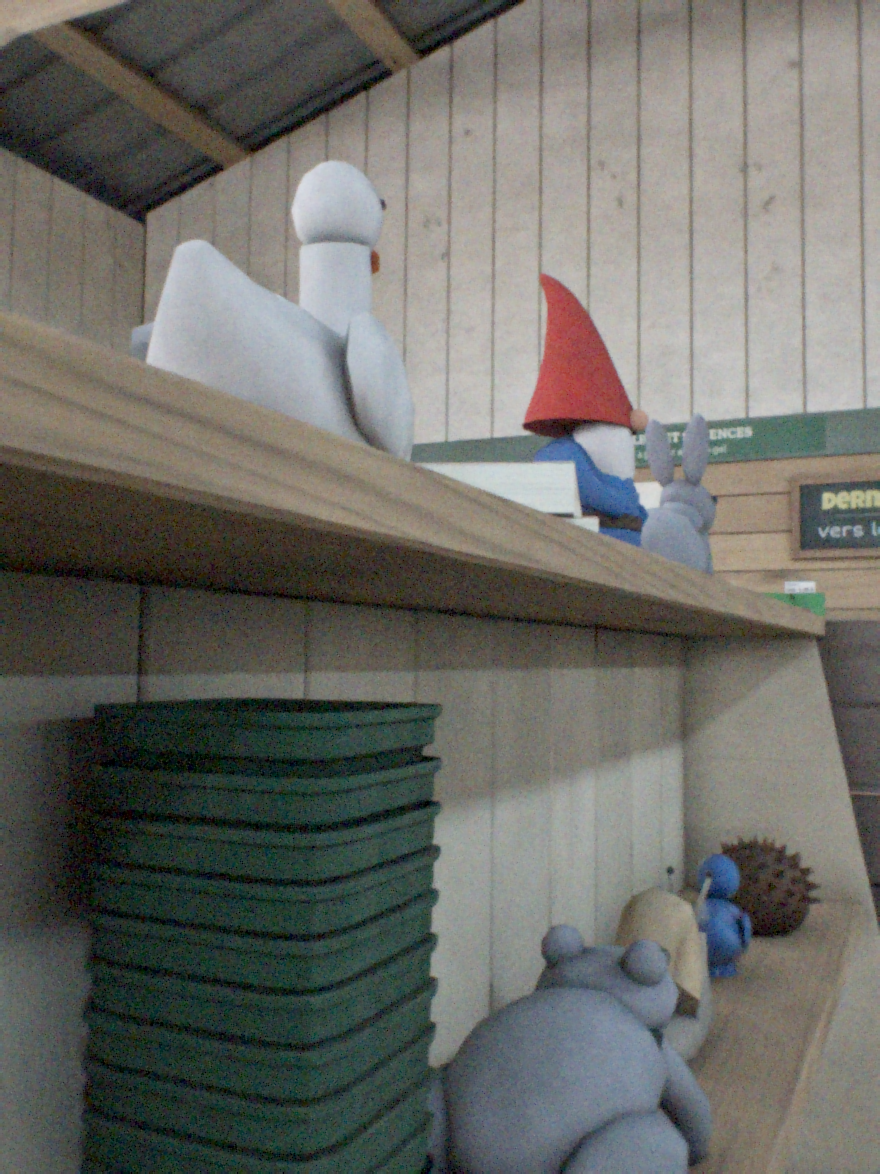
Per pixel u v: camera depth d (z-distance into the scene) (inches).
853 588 102.93
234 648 17.79
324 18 119.48
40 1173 13.82
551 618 29.10
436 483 11.20
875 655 45.93
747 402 109.62
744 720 47.04
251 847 12.10
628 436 33.06
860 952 44.47
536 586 16.22
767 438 106.92
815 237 107.41
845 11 107.71
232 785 12.19
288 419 8.74
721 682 47.57
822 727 45.69
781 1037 28.34
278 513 8.59
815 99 108.34
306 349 15.69
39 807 13.92
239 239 137.15
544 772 31.30
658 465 45.61
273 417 8.49
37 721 13.92
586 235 117.57
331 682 20.57
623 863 38.67
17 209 123.81
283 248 134.22
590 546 16.02
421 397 124.68
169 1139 12.26
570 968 21.94
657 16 115.90
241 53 121.50
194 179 141.83
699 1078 25.49
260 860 12.05
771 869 38.87
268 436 8.42
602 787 36.50
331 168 20.84
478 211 123.26
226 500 7.96
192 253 14.61
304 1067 11.79
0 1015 13.29
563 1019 19.81
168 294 14.93
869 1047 44.08
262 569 13.66
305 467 8.90
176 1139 12.24
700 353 111.44
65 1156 14.22
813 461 105.26
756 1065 26.36
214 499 7.84
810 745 45.84
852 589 102.96
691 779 47.82
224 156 136.13
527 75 121.86
